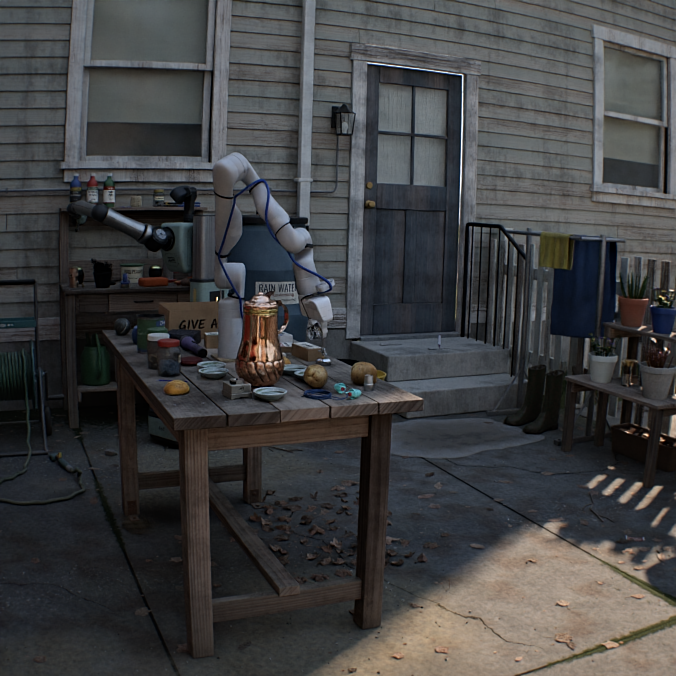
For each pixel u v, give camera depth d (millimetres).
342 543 3229
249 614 2368
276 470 4125
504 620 2577
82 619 2480
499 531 3362
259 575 2909
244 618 2575
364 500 2467
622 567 2958
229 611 2340
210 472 3558
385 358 5436
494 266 6234
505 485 3949
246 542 2717
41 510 3398
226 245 2673
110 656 2269
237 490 3809
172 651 2333
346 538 3281
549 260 4733
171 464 4149
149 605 2622
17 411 5014
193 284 4346
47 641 2313
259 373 2365
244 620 2562
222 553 3089
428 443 4656
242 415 2128
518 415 5091
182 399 2254
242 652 2356
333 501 3706
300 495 3773
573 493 3821
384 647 2411
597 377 4300
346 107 5462
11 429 4612
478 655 2354
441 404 5269
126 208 4946
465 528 3399
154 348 2774
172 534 3247
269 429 2296
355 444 4619
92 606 2577
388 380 5428
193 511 2223
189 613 2278
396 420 5160
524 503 3695
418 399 2337
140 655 2292
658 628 2454
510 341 6098
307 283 2547
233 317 2791
